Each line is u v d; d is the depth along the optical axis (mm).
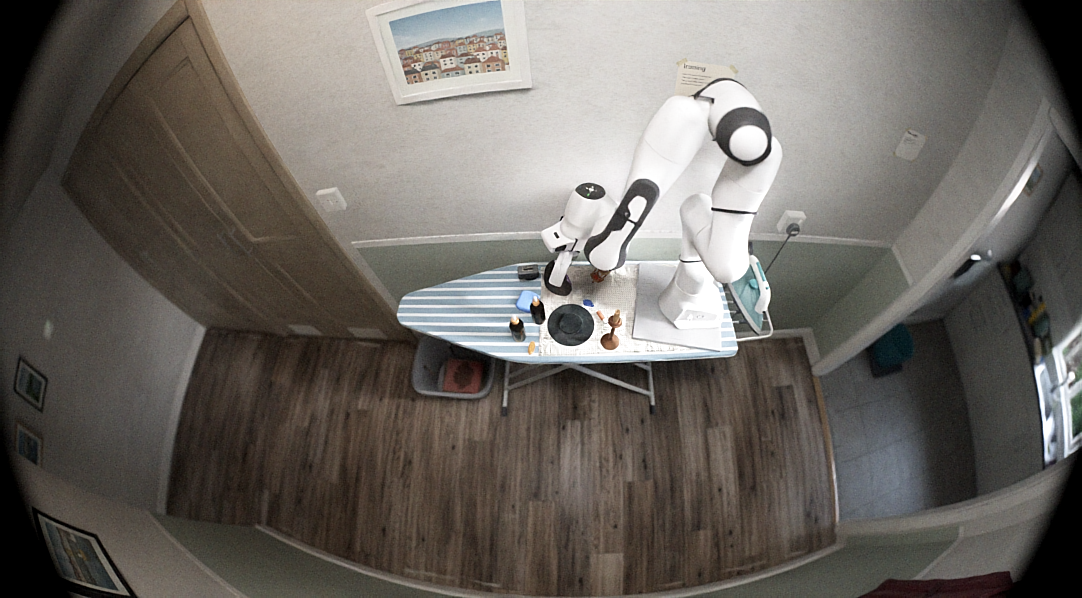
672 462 1549
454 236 1179
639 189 623
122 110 468
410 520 1459
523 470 1596
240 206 1030
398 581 1201
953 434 1139
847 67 519
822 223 1011
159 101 539
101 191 735
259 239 1202
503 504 1503
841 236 1054
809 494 1308
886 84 504
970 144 463
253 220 1105
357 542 1373
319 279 1482
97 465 675
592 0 535
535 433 1698
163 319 1705
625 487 1507
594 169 927
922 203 802
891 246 1044
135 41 300
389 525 1439
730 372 1774
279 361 2003
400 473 1601
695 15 531
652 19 557
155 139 645
